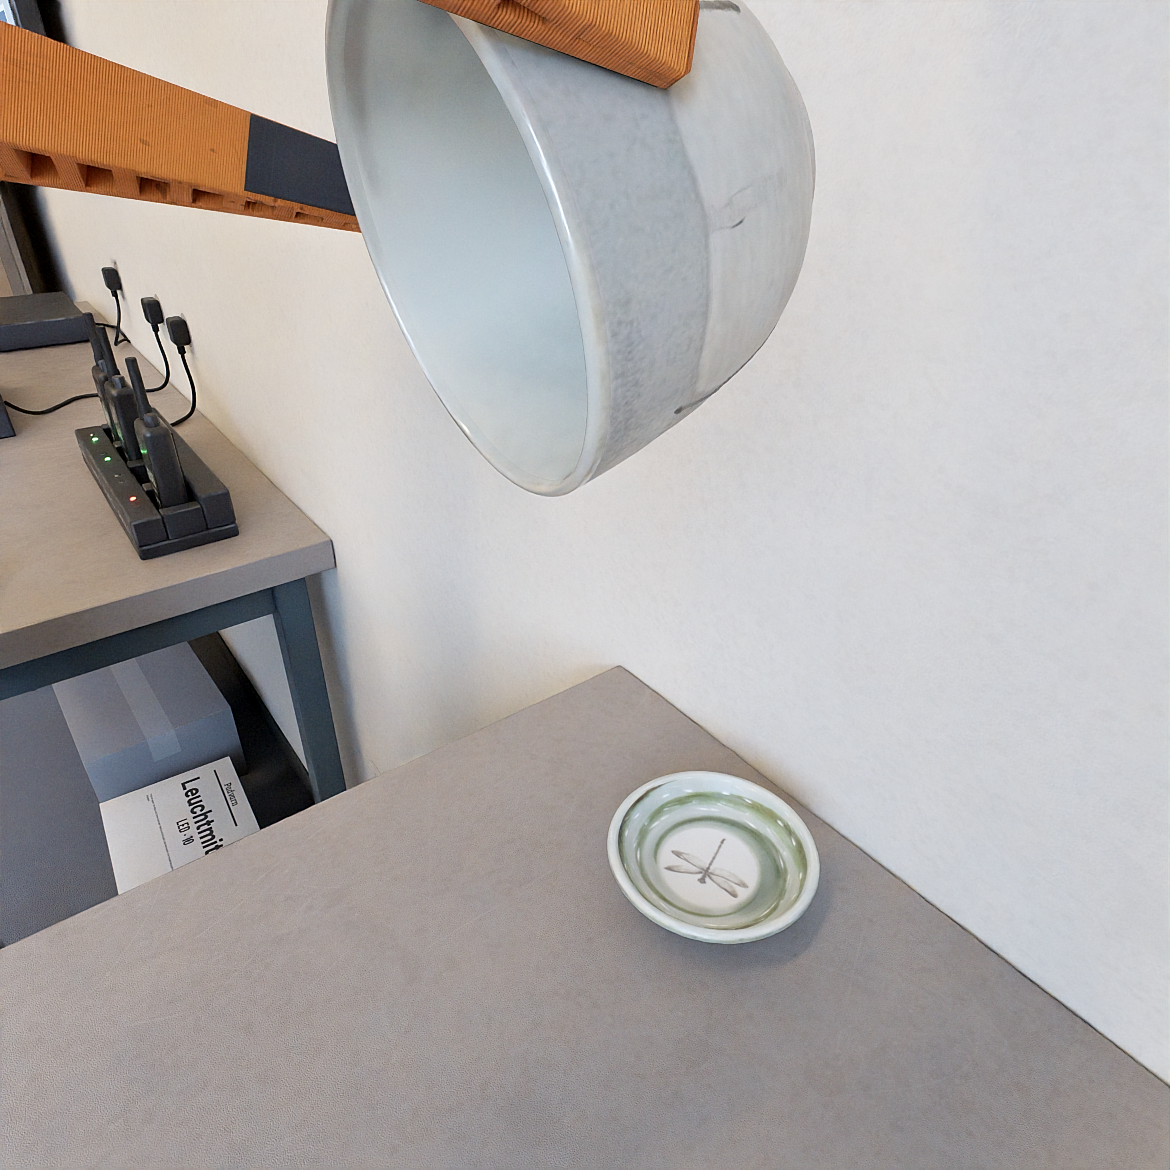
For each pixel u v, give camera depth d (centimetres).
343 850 38.9
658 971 33.8
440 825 40.4
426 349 14.4
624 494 46.5
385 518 79.5
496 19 7.4
